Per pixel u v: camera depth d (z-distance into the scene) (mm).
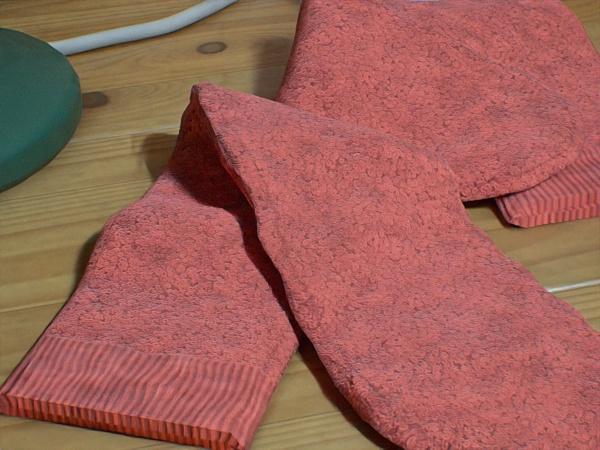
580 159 512
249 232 468
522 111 524
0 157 518
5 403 414
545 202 489
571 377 406
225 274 455
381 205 470
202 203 495
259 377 415
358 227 460
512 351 416
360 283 447
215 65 610
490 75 541
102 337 433
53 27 651
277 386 423
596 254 475
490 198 508
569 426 389
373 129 497
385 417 398
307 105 530
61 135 543
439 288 447
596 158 512
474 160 505
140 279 458
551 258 474
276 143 485
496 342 420
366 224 462
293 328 437
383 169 481
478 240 470
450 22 571
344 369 415
